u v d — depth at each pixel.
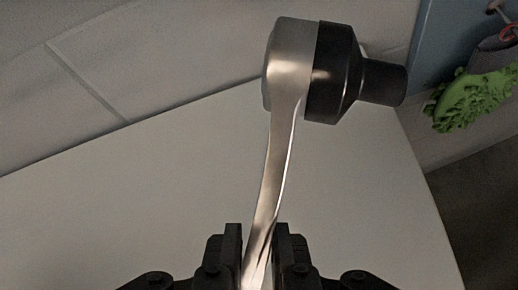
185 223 0.380
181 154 0.407
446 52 0.451
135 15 0.301
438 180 1.153
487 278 1.005
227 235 0.157
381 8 0.373
